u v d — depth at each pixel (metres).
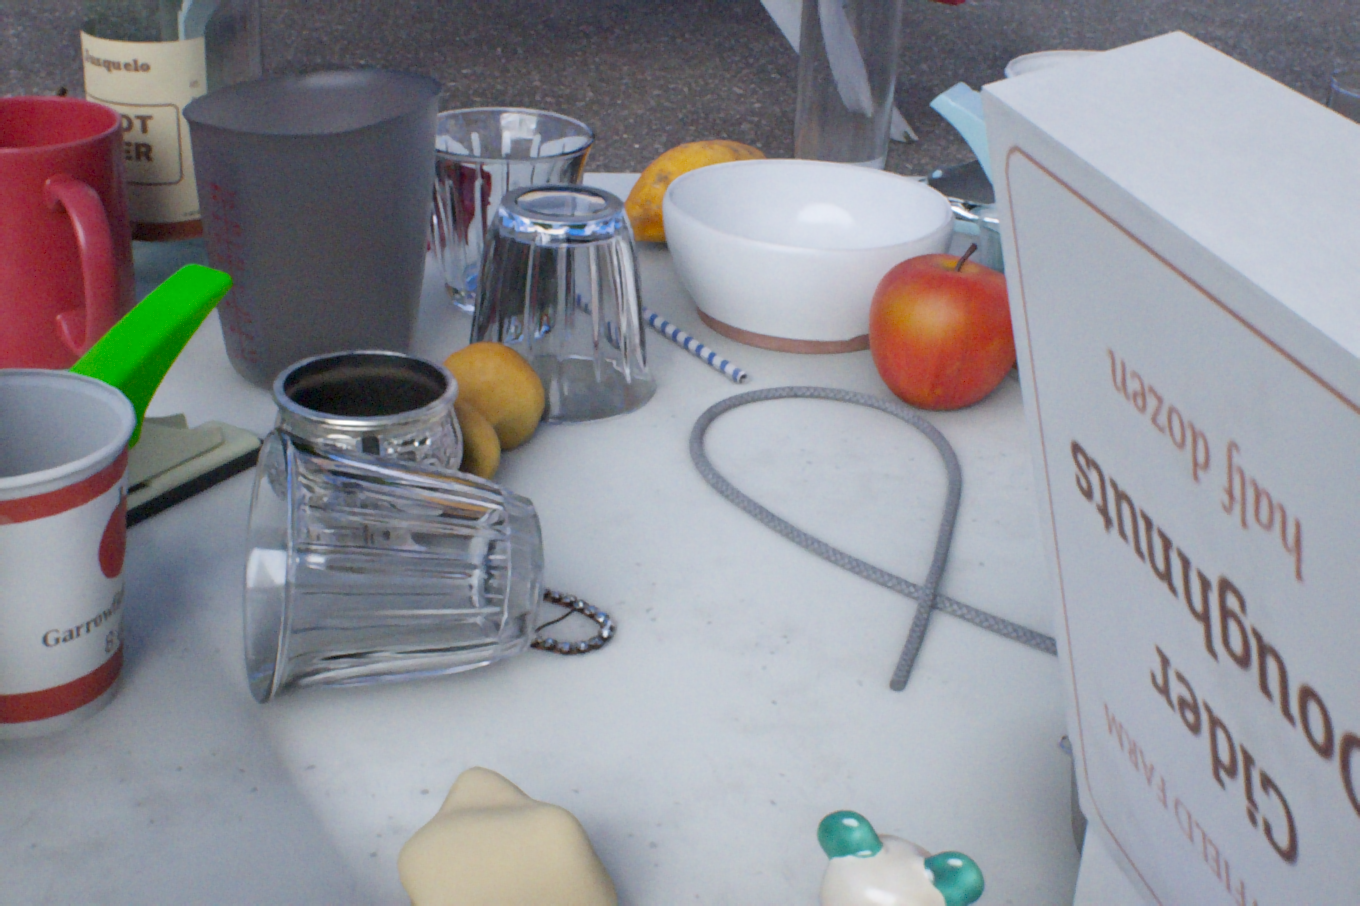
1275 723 0.314
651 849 0.528
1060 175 0.338
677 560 0.679
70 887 0.500
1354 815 0.293
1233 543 0.309
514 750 0.568
